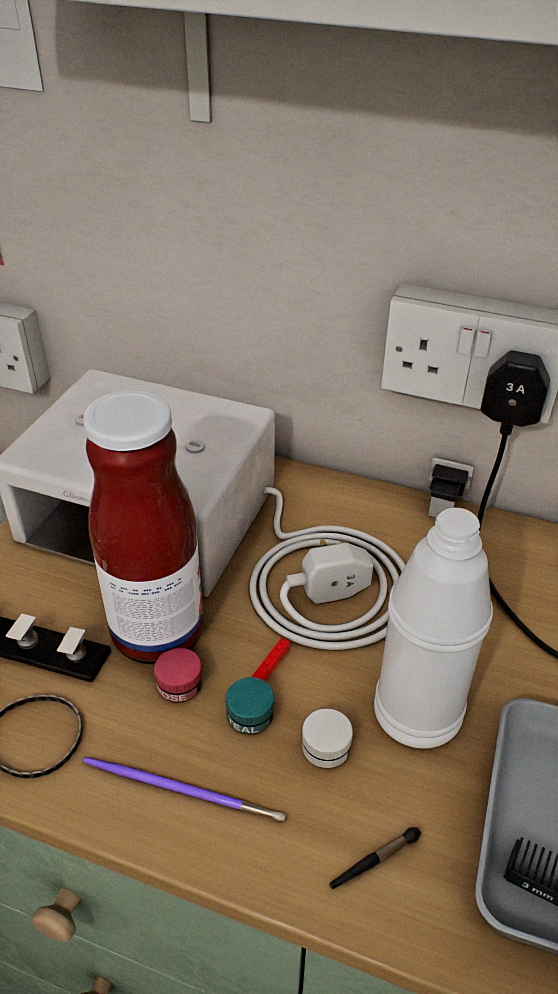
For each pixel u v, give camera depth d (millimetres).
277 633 662
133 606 583
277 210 676
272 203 673
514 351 638
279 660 638
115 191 719
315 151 633
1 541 739
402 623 508
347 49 579
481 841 532
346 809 547
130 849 525
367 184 635
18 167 739
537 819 539
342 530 749
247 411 737
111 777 563
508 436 735
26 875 625
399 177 623
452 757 578
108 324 819
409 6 417
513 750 577
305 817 543
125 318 806
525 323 627
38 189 747
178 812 544
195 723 597
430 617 493
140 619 592
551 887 505
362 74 586
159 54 629
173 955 621
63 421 721
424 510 779
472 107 574
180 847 526
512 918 491
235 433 711
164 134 669
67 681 624
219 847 527
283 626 668
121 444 497
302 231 680
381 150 615
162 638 609
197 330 784
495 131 578
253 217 688
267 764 572
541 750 578
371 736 590
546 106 557
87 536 739
